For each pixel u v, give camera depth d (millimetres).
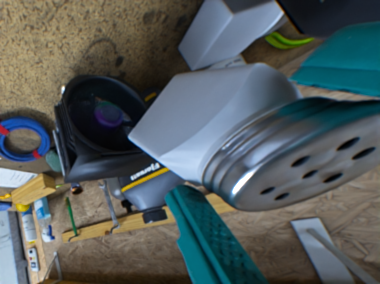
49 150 326
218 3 137
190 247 66
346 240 218
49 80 192
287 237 254
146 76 215
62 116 177
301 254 245
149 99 227
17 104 215
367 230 207
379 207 201
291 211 250
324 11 81
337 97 218
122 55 182
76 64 181
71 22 145
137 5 143
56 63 175
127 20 152
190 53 170
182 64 208
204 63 169
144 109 184
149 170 234
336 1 77
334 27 82
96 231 526
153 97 224
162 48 184
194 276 62
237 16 132
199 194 81
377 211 202
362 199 209
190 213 71
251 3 131
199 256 61
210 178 64
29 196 481
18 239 1076
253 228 280
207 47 154
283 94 52
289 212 251
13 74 177
